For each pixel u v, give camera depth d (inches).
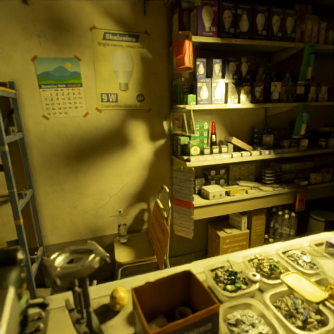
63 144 74.21
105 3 69.04
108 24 70.48
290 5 77.75
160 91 79.59
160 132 82.80
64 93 71.04
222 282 39.98
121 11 70.74
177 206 73.78
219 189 79.63
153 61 76.73
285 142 86.71
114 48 72.38
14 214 57.40
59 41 67.73
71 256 29.45
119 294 36.74
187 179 69.58
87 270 26.80
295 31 74.02
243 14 67.75
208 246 96.56
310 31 75.67
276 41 71.96
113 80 74.34
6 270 18.79
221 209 80.76
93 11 68.58
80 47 69.64
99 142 77.36
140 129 80.45
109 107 75.79
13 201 56.68
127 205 85.23
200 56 81.00
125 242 80.35
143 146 82.10
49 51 67.55
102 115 75.75
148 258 72.62
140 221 88.22
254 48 79.99
